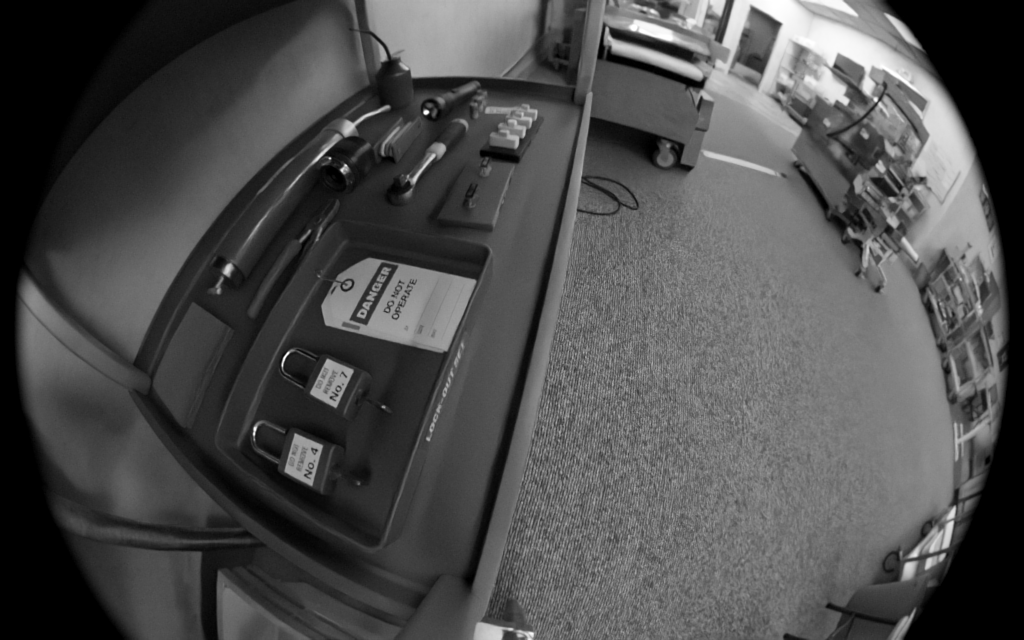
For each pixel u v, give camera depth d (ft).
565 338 2.710
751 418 2.355
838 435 2.176
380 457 0.637
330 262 0.893
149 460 0.627
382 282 0.853
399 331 0.781
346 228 0.884
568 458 2.225
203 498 0.967
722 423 2.343
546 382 2.515
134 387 0.536
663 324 2.816
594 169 4.021
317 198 1.095
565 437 2.303
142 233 0.549
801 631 1.021
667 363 2.621
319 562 0.442
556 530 1.959
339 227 0.876
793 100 9.916
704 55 2.144
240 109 0.824
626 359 2.631
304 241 0.946
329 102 1.415
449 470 0.646
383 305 0.816
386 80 1.340
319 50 1.080
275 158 1.161
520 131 1.206
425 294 0.838
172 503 0.717
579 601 1.672
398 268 0.879
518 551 1.877
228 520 1.140
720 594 1.567
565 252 0.827
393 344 0.774
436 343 0.770
